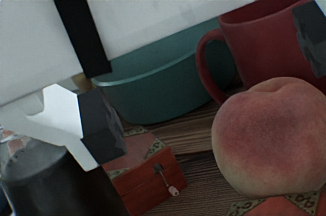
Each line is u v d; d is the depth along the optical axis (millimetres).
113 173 410
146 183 411
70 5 114
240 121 322
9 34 123
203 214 383
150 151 417
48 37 126
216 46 531
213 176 422
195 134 499
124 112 564
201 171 436
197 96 536
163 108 538
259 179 318
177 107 537
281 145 309
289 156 310
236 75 578
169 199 420
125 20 127
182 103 535
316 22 164
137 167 406
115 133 171
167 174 416
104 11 124
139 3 124
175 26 132
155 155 409
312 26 163
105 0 122
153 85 521
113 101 561
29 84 135
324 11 164
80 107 174
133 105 544
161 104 535
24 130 156
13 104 148
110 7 124
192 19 132
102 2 122
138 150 427
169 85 522
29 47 126
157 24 130
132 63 646
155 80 518
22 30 123
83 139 166
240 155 320
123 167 412
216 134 339
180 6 127
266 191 321
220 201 388
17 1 117
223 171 339
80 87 680
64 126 162
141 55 651
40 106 151
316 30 162
